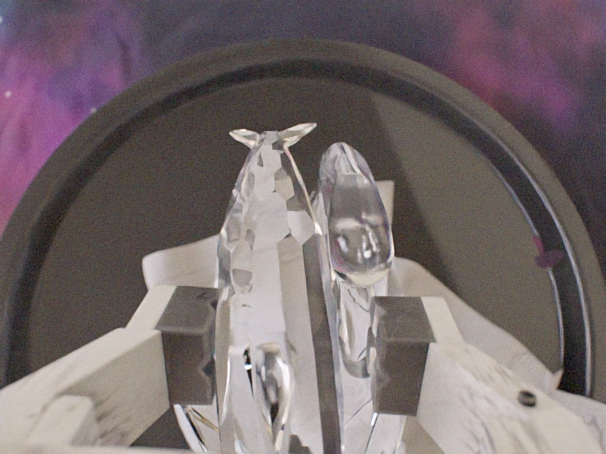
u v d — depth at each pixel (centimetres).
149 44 31.7
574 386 25.3
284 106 30.3
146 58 31.4
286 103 30.3
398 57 29.6
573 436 6.1
